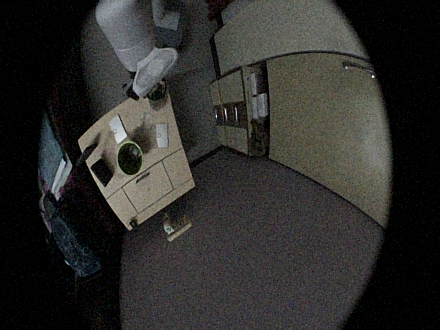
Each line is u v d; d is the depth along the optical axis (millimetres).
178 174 550
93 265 180
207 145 1235
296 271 247
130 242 506
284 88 493
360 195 180
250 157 974
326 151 380
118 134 305
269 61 484
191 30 657
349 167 248
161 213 686
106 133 270
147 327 156
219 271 355
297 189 538
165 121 428
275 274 279
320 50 189
